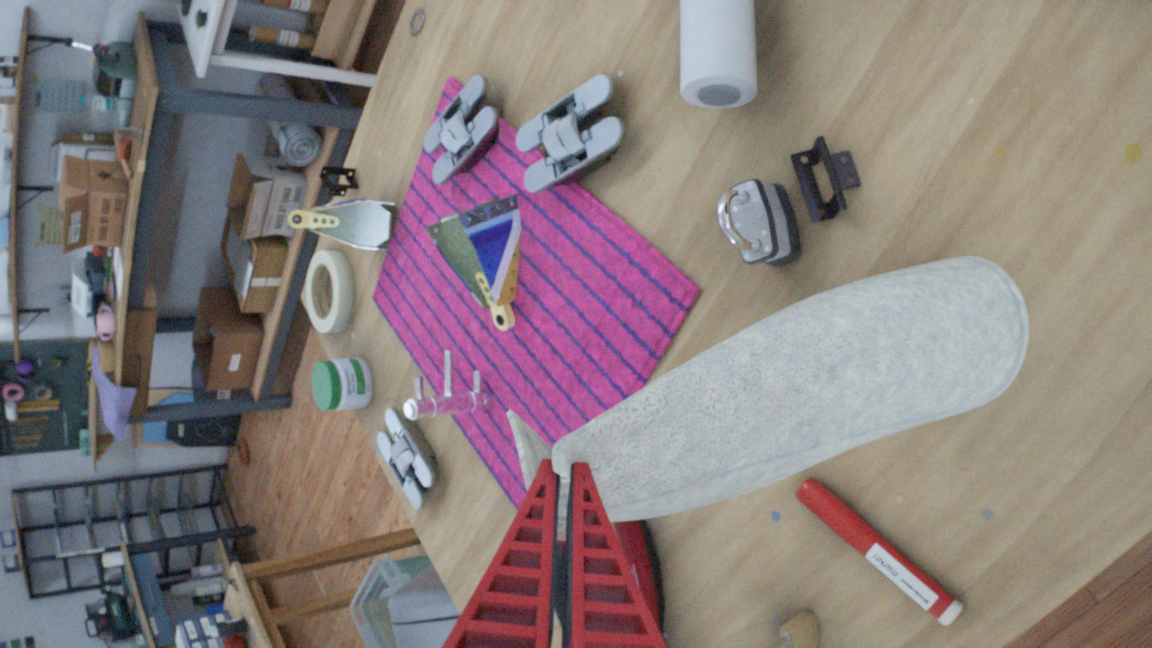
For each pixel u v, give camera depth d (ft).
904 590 1.301
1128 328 1.029
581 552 0.520
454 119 2.278
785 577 1.568
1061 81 1.094
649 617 0.463
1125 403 1.032
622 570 0.505
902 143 1.344
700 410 0.705
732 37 1.435
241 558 13.996
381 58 8.521
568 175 1.961
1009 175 1.186
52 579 11.381
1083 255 1.089
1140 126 0.993
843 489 1.463
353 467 9.400
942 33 1.259
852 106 1.420
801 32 1.495
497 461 2.330
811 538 1.520
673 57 1.763
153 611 10.487
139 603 10.370
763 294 1.605
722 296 1.688
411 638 3.020
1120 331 1.040
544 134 1.979
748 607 1.643
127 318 7.944
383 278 2.846
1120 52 1.005
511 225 2.174
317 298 3.260
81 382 10.467
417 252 2.648
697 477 0.748
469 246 2.147
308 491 10.689
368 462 9.055
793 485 1.555
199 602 12.115
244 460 13.111
